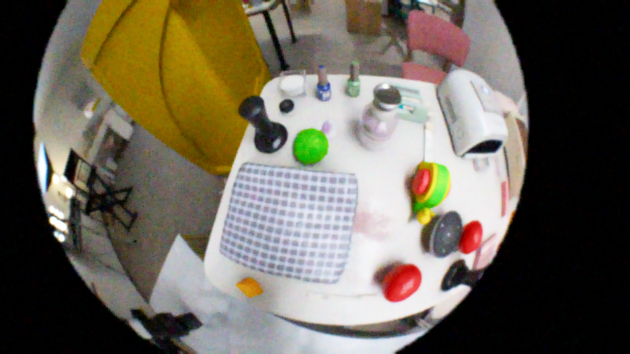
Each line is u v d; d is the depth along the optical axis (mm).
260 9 1100
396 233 155
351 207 153
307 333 106
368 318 76
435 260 90
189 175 1278
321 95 316
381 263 137
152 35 282
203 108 580
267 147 286
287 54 1893
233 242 159
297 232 154
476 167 124
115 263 591
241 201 191
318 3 3132
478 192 97
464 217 97
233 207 187
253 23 3235
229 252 152
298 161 273
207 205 1068
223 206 261
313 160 232
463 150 142
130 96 450
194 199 1125
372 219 183
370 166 229
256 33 2702
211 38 495
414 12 414
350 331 93
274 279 168
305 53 1801
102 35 184
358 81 284
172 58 378
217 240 225
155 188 1313
